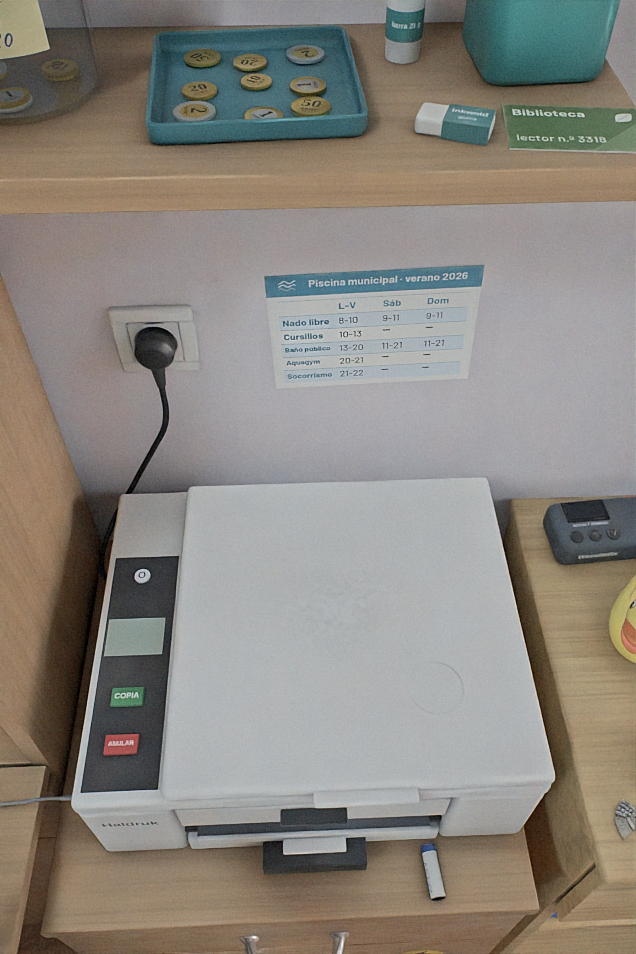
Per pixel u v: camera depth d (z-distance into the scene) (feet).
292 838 2.460
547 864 3.028
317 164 1.473
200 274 2.431
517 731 2.292
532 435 3.074
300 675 2.402
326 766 2.226
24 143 1.519
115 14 1.860
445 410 2.945
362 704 2.343
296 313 2.558
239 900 2.508
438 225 2.333
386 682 2.388
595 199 1.515
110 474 3.149
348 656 2.443
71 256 2.363
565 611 2.955
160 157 1.488
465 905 2.500
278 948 2.930
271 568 2.649
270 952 2.982
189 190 1.465
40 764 2.637
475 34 1.694
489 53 1.627
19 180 1.438
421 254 2.409
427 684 2.384
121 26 1.880
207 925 2.467
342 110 1.588
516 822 2.503
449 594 2.586
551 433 3.070
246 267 2.419
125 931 2.479
